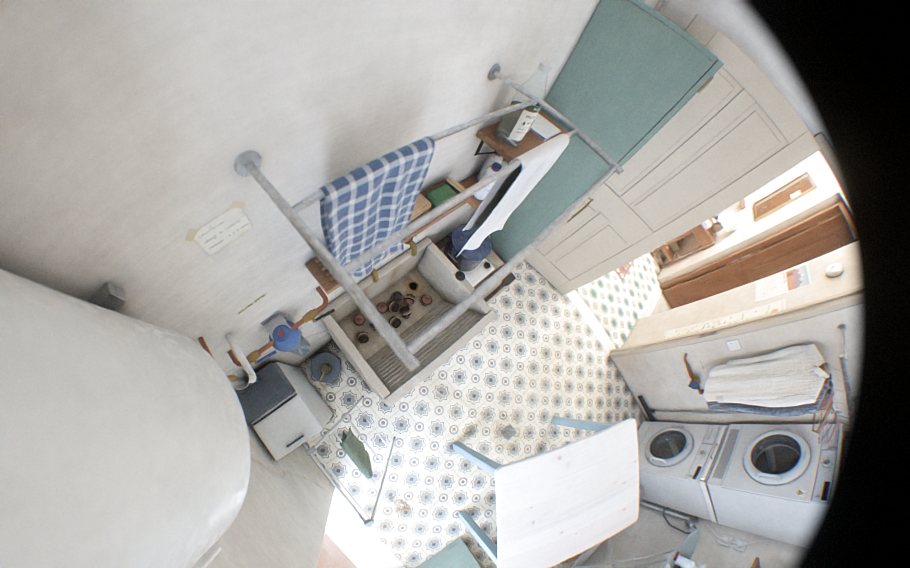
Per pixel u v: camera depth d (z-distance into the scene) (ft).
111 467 0.424
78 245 0.823
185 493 0.651
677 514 3.252
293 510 3.376
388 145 1.681
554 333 6.472
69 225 0.728
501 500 3.308
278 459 4.004
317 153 1.386
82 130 0.521
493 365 6.303
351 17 0.725
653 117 1.305
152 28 0.416
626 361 5.668
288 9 0.592
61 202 0.638
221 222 1.372
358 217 1.364
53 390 0.358
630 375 5.701
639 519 4.230
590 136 2.048
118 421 0.504
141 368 0.700
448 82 1.367
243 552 1.957
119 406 0.530
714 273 4.433
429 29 0.921
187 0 0.400
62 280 0.863
